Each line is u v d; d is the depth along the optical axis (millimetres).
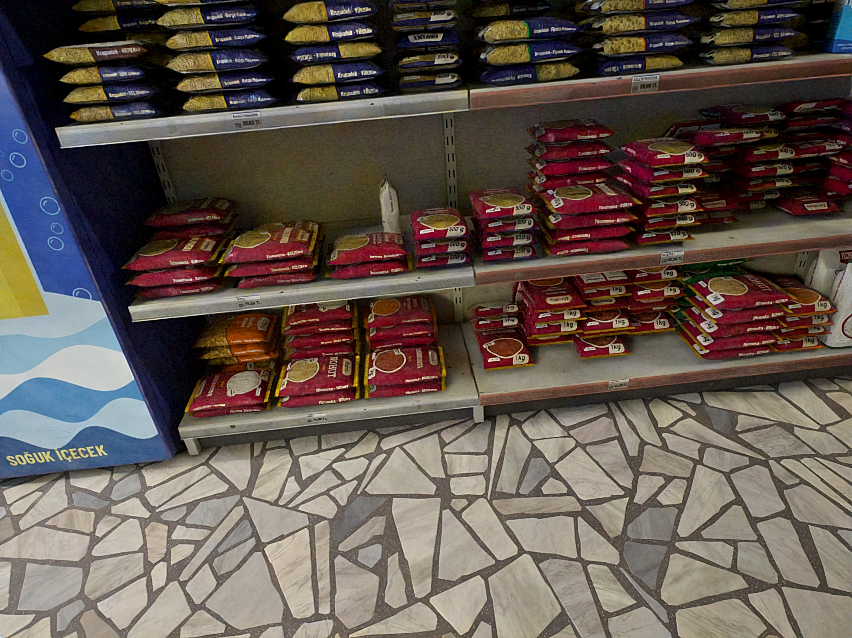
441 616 1124
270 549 1297
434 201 1709
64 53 1066
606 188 1360
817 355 1604
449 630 1097
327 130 1574
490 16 1259
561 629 1082
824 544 1200
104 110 1125
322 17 1072
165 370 1564
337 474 1495
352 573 1225
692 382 1645
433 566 1226
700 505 1314
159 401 1507
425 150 1626
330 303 1679
